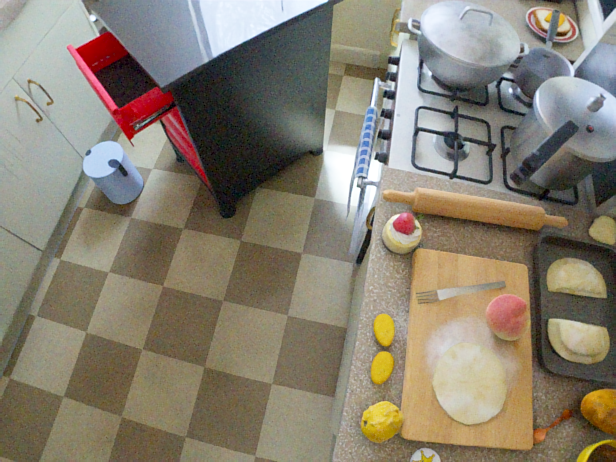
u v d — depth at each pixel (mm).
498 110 970
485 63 818
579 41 1034
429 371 630
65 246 1717
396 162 890
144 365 1505
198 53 986
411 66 1029
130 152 1940
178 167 1899
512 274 701
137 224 1767
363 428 575
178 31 1029
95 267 1676
